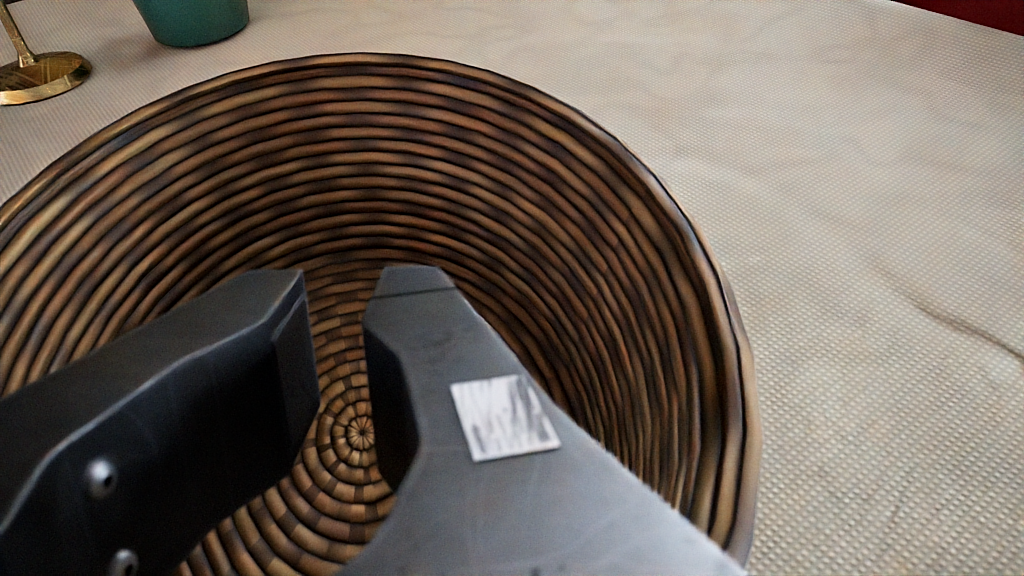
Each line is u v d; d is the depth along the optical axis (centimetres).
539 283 23.3
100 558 8.1
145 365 9.1
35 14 51.8
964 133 31.4
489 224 24.8
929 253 25.8
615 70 38.7
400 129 26.0
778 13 42.1
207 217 25.1
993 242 26.0
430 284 11.2
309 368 12.2
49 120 39.5
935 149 30.7
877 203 28.2
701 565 5.7
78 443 7.7
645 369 17.4
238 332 9.9
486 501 6.5
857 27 39.6
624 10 44.8
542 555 5.9
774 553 17.9
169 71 43.3
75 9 52.4
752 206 28.7
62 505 7.5
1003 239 26.0
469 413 7.8
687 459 13.7
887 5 40.5
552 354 22.8
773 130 32.9
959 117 32.5
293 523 19.0
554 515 6.3
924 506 18.5
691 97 35.8
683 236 16.9
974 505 18.4
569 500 6.5
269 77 25.9
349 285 26.1
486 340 9.4
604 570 5.7
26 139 38.0
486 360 9.0
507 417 7.7
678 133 33.3
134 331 10.0
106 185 22.6
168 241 24.0
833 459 19.8
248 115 25.7
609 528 6.2
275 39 45.8
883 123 32.6
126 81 42.7
